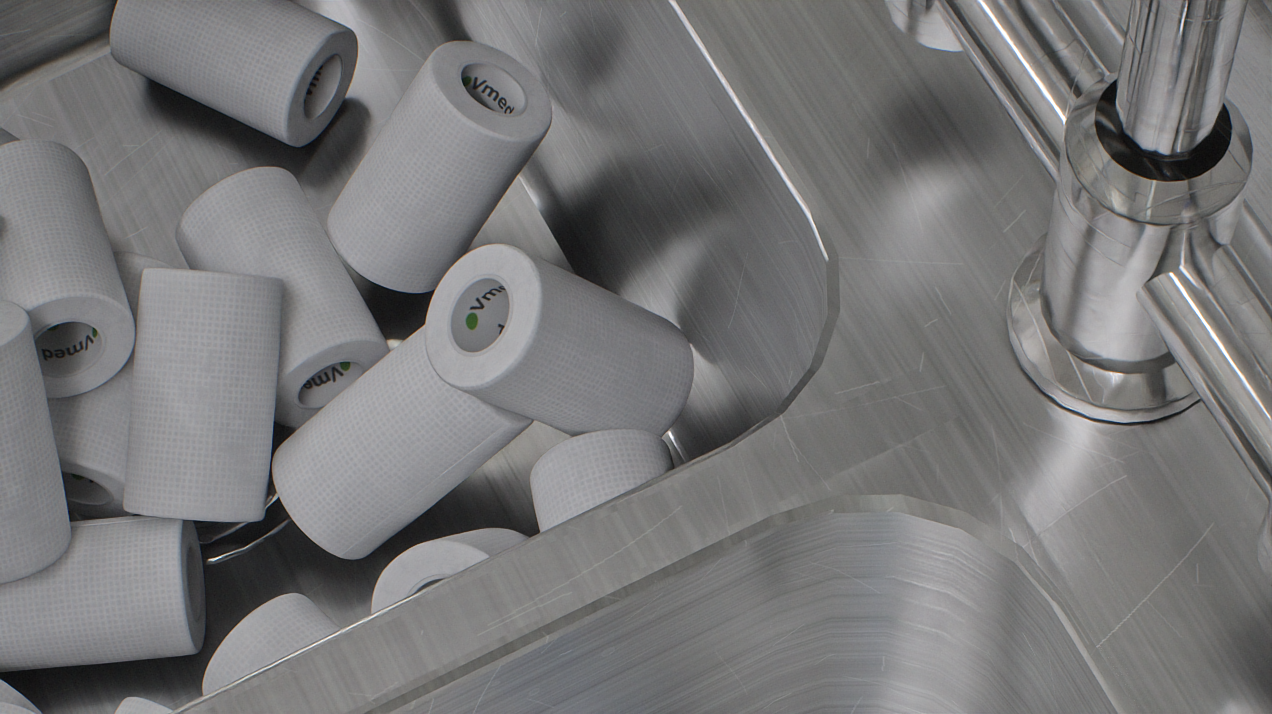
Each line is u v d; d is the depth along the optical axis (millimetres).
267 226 853
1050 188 672
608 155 818
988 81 627
